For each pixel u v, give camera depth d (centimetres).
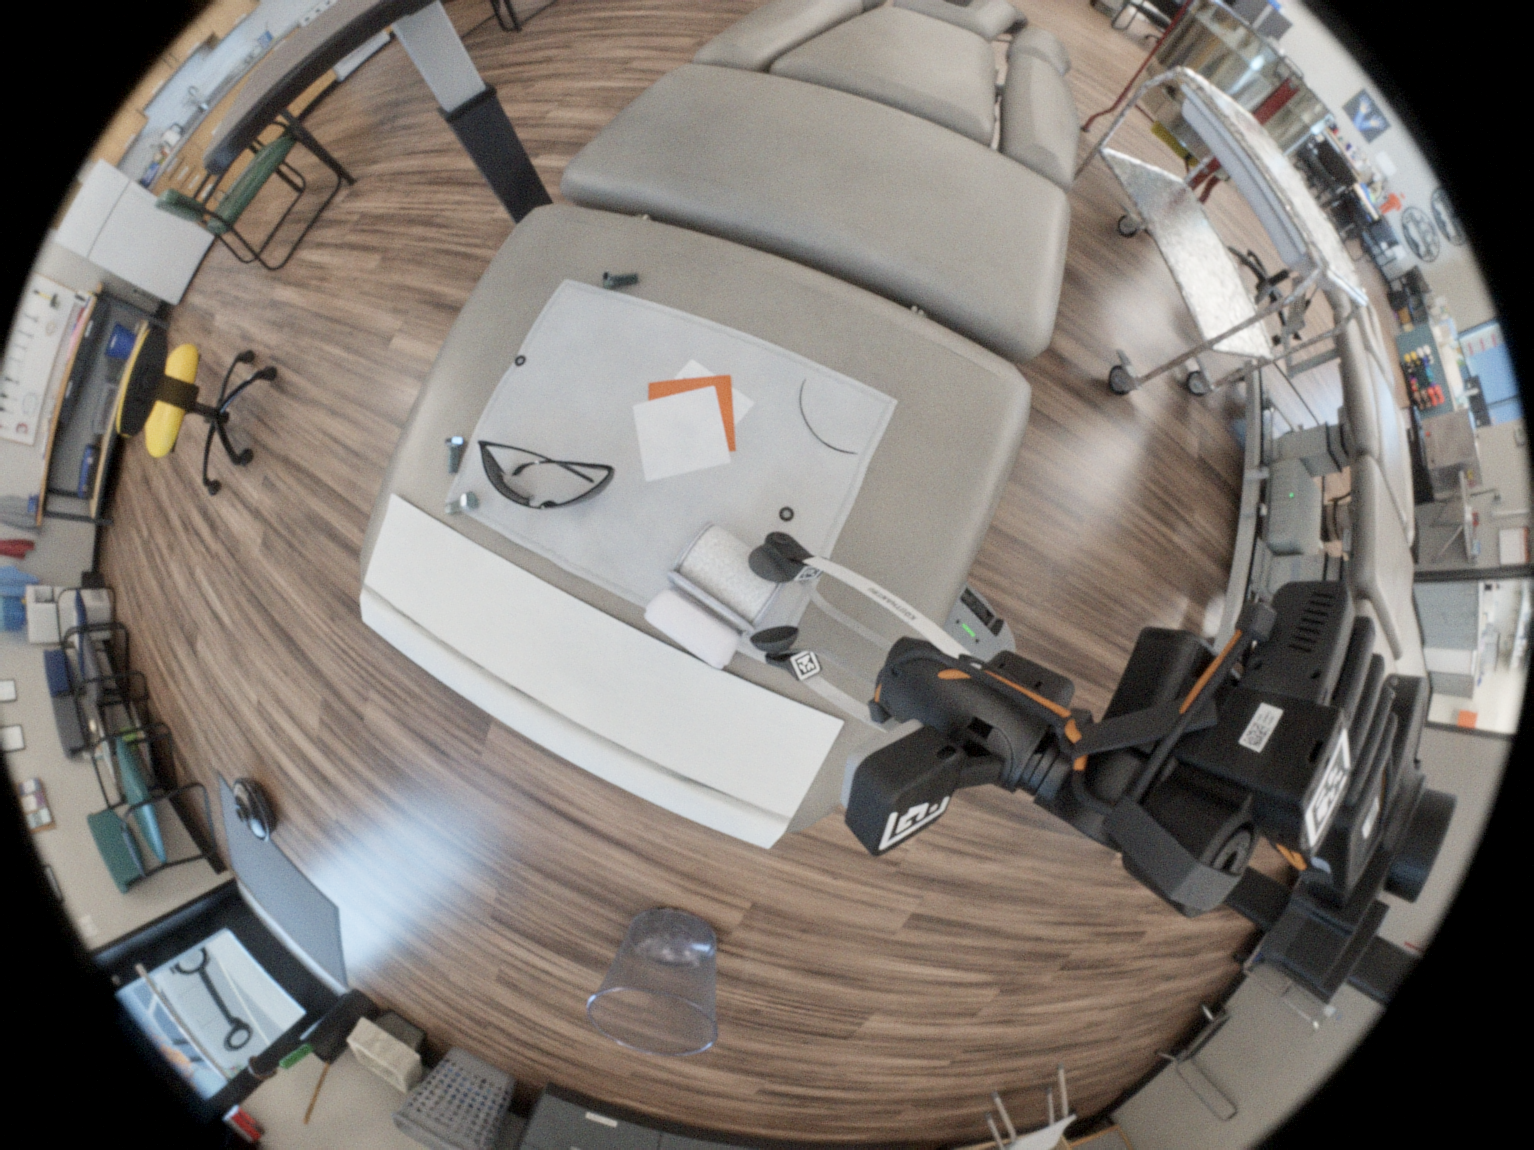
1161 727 11.4
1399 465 37.3
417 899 93.3
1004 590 98.2
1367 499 39.9
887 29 45.2
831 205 42.3
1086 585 98.2
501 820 95.4
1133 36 124.1
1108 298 102.8
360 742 96.2
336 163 91.6
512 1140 59.4
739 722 39.0
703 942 93.0
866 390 40.7
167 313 109.8
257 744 95.5
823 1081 88.8
